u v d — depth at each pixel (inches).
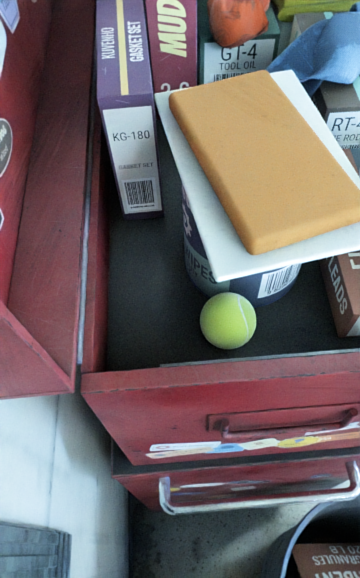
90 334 17.98
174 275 22.85
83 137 23.32
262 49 28.03
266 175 15.67
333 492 32.37
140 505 64.57
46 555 24.38
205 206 16.12
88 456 39.35
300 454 30.78
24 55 23.63
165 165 26.98
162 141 28.10
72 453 34.06
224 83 18.44
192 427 22.47
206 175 16.45
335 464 34.16
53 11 30.15
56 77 26.23
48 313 17.97
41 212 20.81
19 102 22.17
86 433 39.24
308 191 15.24
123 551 54.24
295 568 59.96
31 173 22.21
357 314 18.88
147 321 21.50
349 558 45.46
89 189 21.86
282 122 17.11
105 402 17.80
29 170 22.33
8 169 19.94
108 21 21.00
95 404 17.93
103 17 21.19
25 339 12.46
